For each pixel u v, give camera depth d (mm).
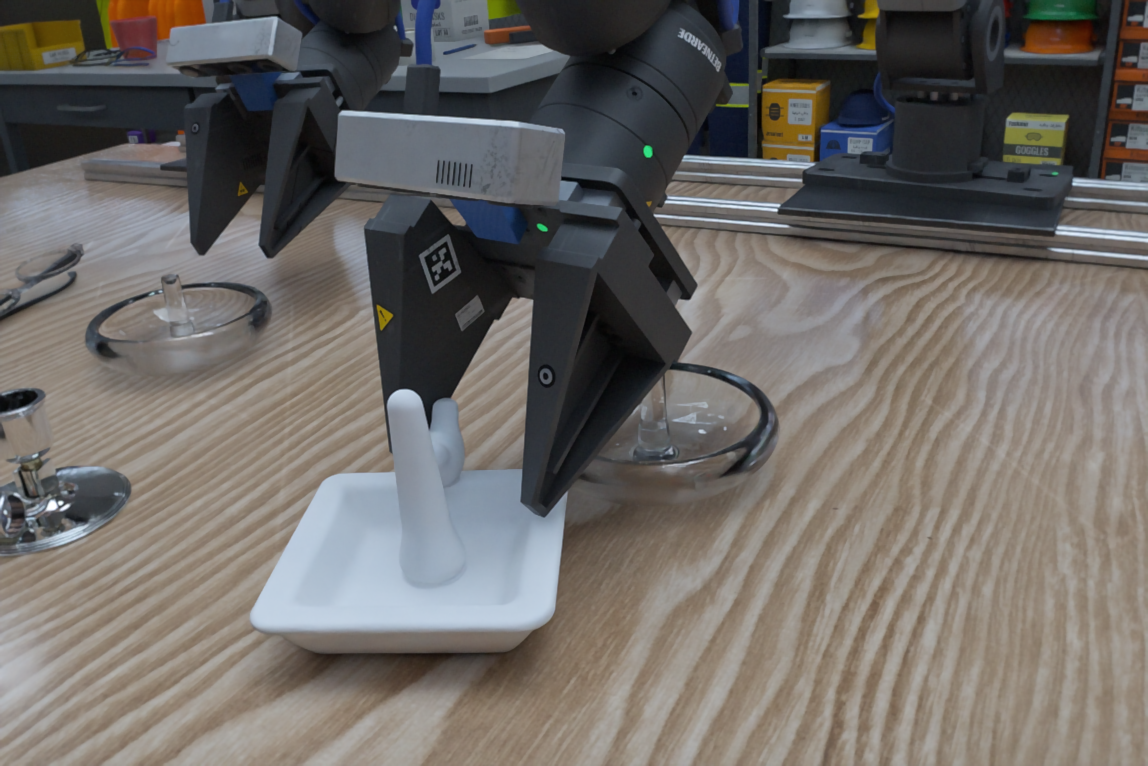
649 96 390
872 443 464
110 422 534
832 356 555
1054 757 288
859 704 313
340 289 711
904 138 744
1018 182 726
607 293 346
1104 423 467
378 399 540
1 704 335
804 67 3961
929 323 590
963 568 373
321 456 485
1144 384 501
